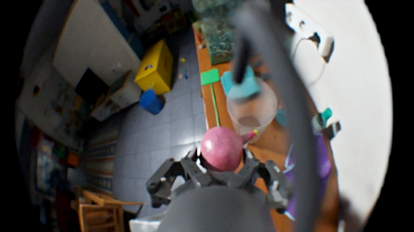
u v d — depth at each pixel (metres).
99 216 0.551
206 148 0.160
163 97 1.781
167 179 0.111
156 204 0.086
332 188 0.164
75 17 0.576
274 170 0.099
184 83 1.756
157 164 1.319
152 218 0.448
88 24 0.807
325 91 0.238
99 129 2.232
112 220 0.733
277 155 0.292
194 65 1.873
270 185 0.097
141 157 1.439
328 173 0.173
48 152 1.126
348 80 0.122
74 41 0.844
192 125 1.396
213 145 0.154
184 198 0.052
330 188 0.168
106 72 1.597
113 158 1.618
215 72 0.502
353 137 0.119
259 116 0.362
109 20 0.981
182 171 0.135
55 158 1.398
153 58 1.562
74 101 2.368
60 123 1.808
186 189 0.087
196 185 0.088
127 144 1.635
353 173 0.098
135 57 1.593
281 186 0.075
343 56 0.118
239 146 0.158
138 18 2.512
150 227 0.317
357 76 0.083
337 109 0.190
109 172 1.523
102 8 0.799
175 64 2.077
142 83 1.545
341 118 0.174
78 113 1.690
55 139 1.521
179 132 1.413
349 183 0.106
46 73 1.033
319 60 0.230
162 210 1.050
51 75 1.327
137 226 0.327
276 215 0.220
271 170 0.100
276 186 0.079
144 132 1.609
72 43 0.841
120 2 1.858
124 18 2.170
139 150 1.500
